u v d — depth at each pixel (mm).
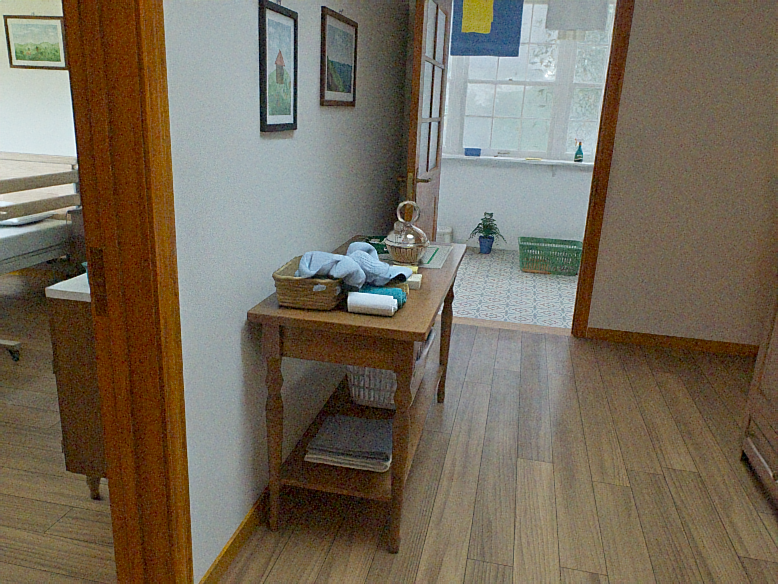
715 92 3553
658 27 3525
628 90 3643
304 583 1896
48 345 3576
